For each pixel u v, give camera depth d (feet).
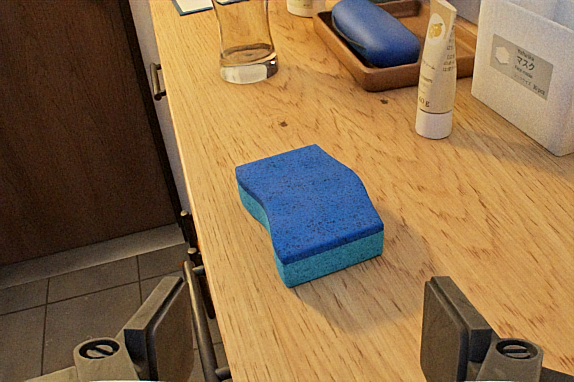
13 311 4.528
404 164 1.240
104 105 4.420
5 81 3.987
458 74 1.580
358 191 1.026
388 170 1.225
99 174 4.796
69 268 4.960
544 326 0.818
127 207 5.113
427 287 0.473
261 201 1.034
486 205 1.090
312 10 2.167
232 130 1.443
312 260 0.922
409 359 0.798
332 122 1.433
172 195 4.819
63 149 4.525
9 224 4.772
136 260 5.015
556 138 1.193
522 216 1.050
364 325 0.863
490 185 1.145
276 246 0.918
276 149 1.342
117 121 4.549
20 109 4.171
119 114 4.516
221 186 1.228
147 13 3.803
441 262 0.966
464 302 0.411
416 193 1.145
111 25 4.038
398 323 0.860
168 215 5.331
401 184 1.176
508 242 0.992
